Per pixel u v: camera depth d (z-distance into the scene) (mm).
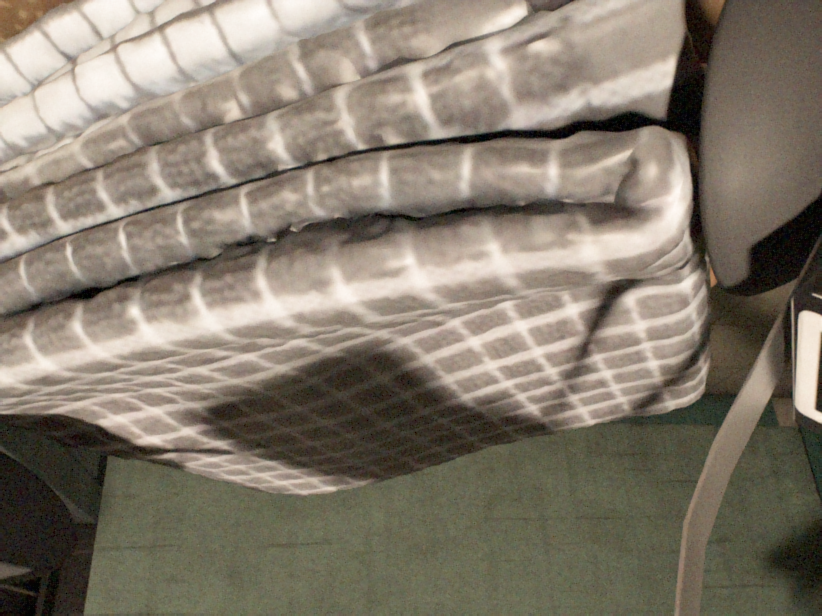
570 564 2077
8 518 154
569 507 2153
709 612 2092
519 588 2018
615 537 2139
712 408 2395
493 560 2039
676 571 2128
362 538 1997
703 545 70
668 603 2081
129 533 1888
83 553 1849
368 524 2017
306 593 1906
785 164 72
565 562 2076
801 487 2336
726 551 2187
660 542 2159
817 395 72
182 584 1858
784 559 2212
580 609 2025
